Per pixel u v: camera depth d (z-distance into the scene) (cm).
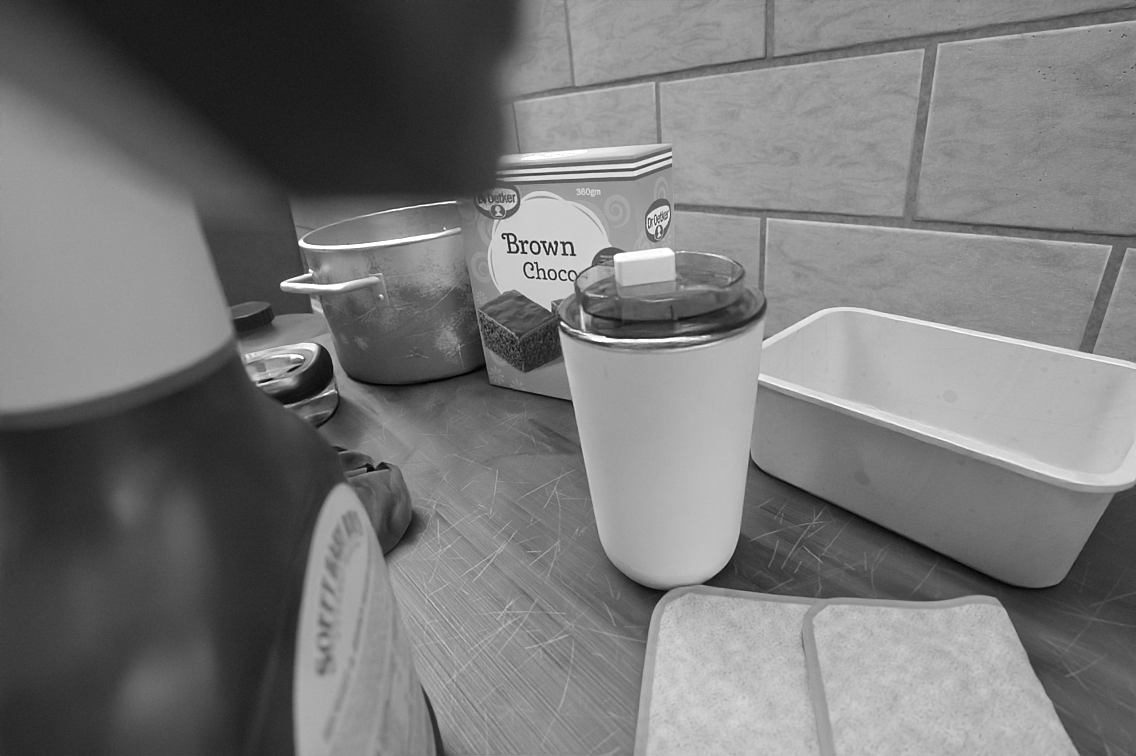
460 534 31.8
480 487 35.7
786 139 85.0
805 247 89.0
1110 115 57.3
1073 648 21.4
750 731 19.9
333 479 13.5
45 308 7.5
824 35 75.5
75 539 8.3
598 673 23.0
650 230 36.6
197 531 8.9
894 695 20.1
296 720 9.5
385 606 14.8
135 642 8.1
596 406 21.9
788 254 91.8
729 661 22.6
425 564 30.0
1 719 7.6
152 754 7.8
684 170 101.4
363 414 46.7
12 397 7.7
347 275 46.4
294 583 10.2
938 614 22.9
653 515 23.2
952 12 64.1
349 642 11.8
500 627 25.7
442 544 31.2
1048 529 21.8
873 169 77.2
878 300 83.2
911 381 35.2
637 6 96.0
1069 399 28.9
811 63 78.2
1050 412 29.7
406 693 15.2
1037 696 19.4
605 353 20.2
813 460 29.8
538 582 28.0
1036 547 22.4
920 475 25.1
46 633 7.9
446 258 46.6
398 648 15.3
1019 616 23.0
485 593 27.7
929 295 77.5
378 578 14.8
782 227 90.8
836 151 80.1
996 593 24.1
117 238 7.9
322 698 10.3
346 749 10.8
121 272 8.0
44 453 8.2
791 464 31.2
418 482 36.9
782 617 24.1
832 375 38.6
